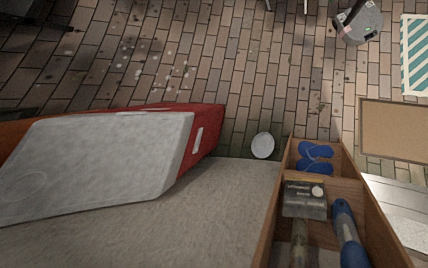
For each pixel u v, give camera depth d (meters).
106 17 1.199
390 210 0.977
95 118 0.737
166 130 0.723
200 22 1.197
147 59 1.147
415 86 1.099
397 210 0.977
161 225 0.636
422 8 1.208
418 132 1.047
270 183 0.825
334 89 1.102
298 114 1.072
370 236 0.547
